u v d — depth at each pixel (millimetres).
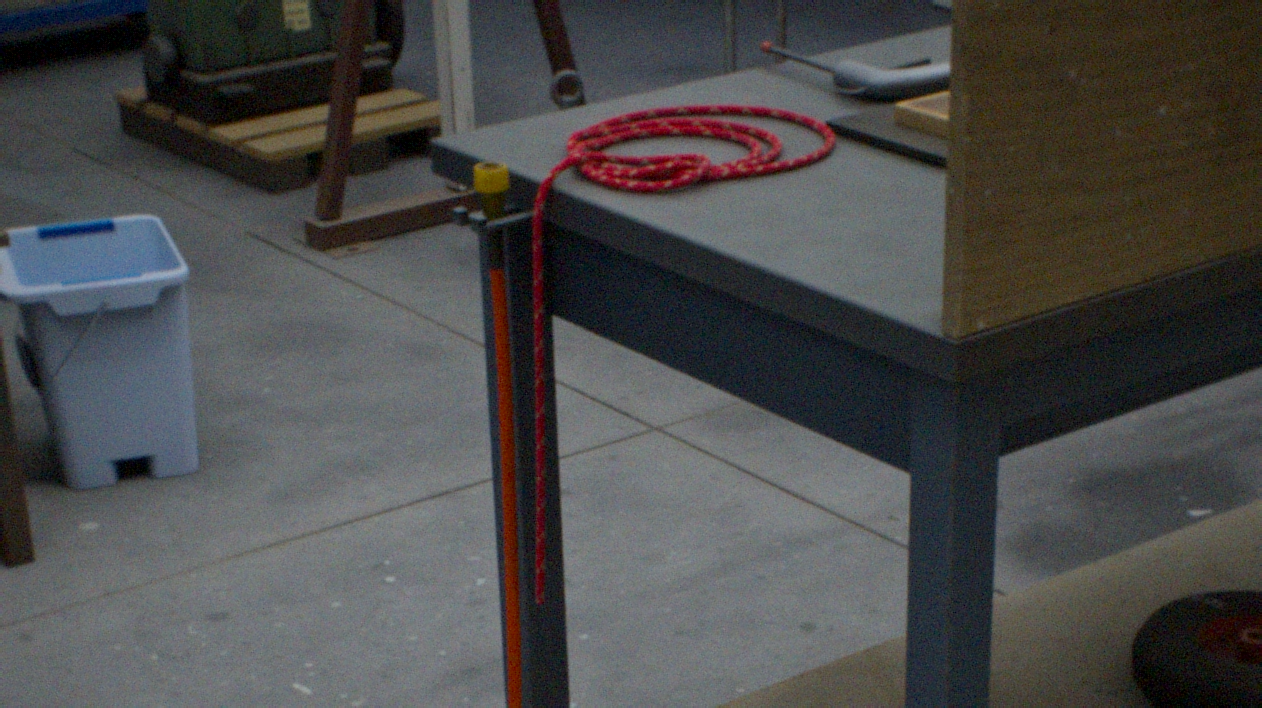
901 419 2038
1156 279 1955
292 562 3668
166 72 5464
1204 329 2056
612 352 4420
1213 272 1990
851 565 3613
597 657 3374
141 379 3869
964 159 1783
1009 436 2065
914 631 2024
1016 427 2066
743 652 3377
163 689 3322
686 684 3299
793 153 2287
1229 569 3050
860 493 3843
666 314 2263
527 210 2259
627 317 2315
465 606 3524
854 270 1990
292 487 3916
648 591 3553
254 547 3718
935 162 2238
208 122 5464
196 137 5500
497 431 2466
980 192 1804
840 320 1944
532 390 2432
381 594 3565
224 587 3598
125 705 3285
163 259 4021
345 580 3609
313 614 3512
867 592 3533
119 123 5839
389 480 3932
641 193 2189
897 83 2422
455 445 4054
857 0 6781
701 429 4090
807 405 2134
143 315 3823
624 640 3417
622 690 3288
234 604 3547
